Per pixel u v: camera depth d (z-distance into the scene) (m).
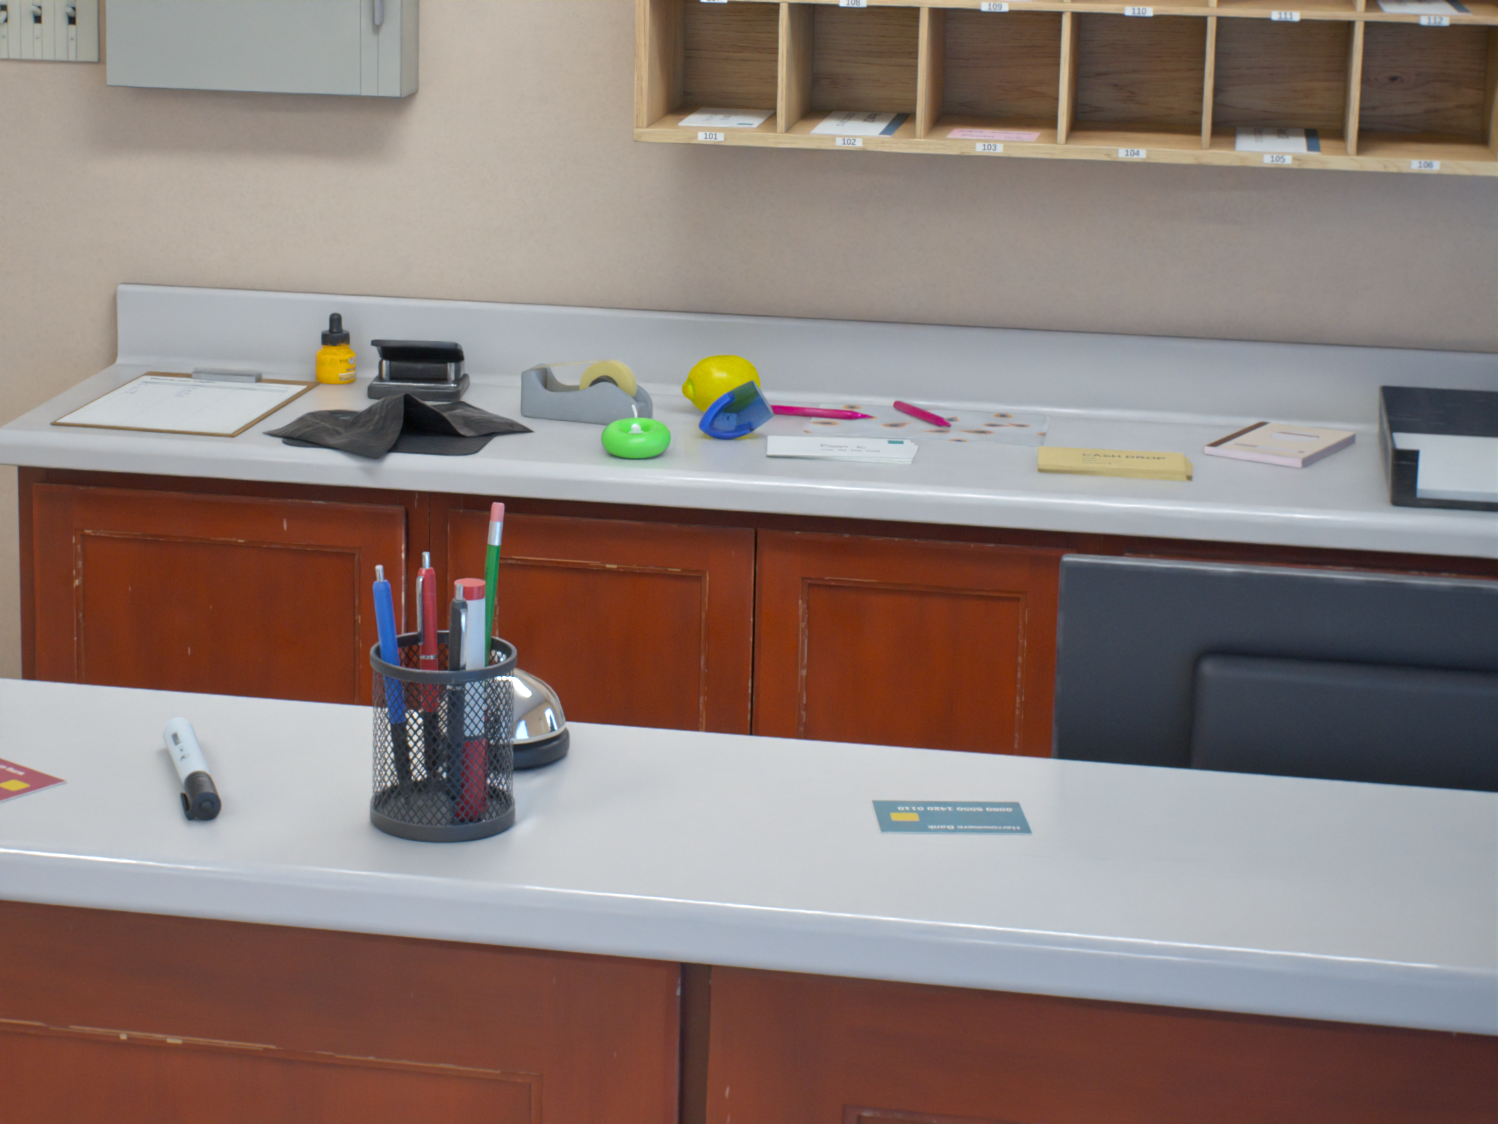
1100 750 2.014
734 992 1.739
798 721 3.613
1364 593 1.962
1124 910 1.682
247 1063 1.814
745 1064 1.745
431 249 4.044
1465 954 1.628
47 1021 1.826
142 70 3.985
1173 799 1.857
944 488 3.513
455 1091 1.791
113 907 1.750
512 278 4.029
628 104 3.958
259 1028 1.800
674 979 1.746
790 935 1.672
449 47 3.991
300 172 4.060
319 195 4.060
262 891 1.729
